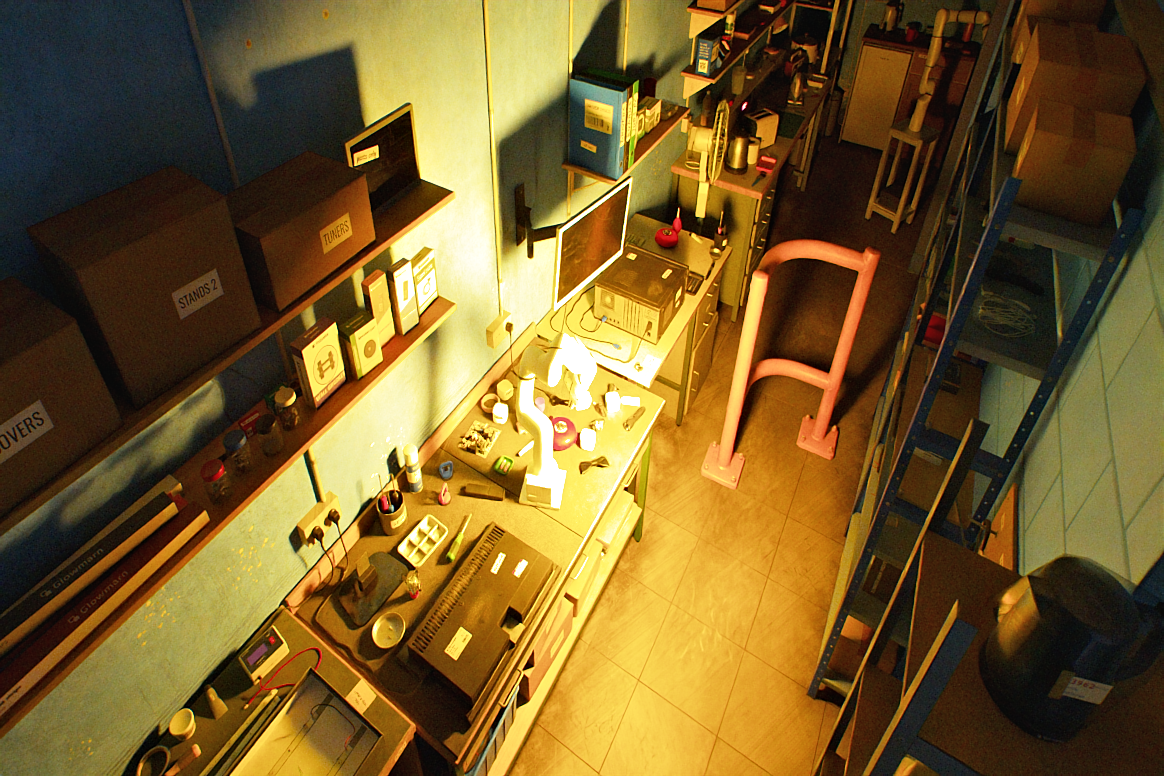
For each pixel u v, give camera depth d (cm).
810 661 292.7
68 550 143.9
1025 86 186.4
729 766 261.6
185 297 126.5
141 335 121.3
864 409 408.5
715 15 381.5
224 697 187.3
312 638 200.1
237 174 154.3
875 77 650.7
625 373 298.0
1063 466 155.1
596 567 291.5
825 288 503.4
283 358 181.8
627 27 320.1
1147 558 106.6
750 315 313.1
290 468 197.9
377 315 191.0
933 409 246.5
